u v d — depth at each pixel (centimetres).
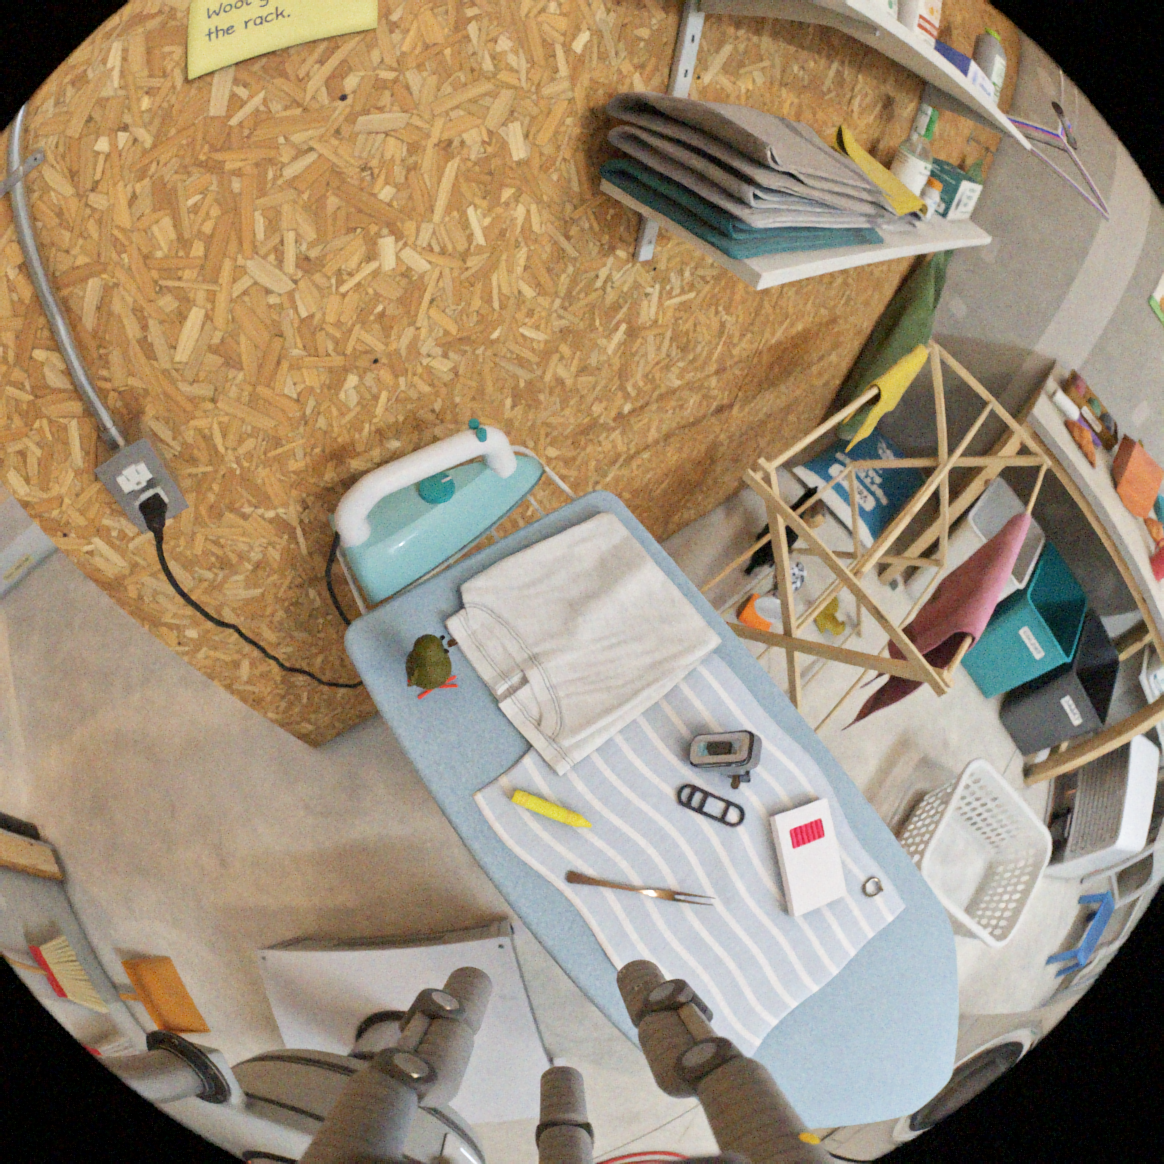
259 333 43.4
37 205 17.6
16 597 133.2
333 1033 67.9
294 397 52.0
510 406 76.3
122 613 139.8
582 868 47.2
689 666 58.5
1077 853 94.4
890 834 49.7
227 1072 19.9
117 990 71.5
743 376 114.9
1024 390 139.3
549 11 30.9
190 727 126.3
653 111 43.0
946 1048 29.8
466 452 57.3
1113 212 62.9
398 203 41.9
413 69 31.0
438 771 51.1
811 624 162.2
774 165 34.2
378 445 65.9
